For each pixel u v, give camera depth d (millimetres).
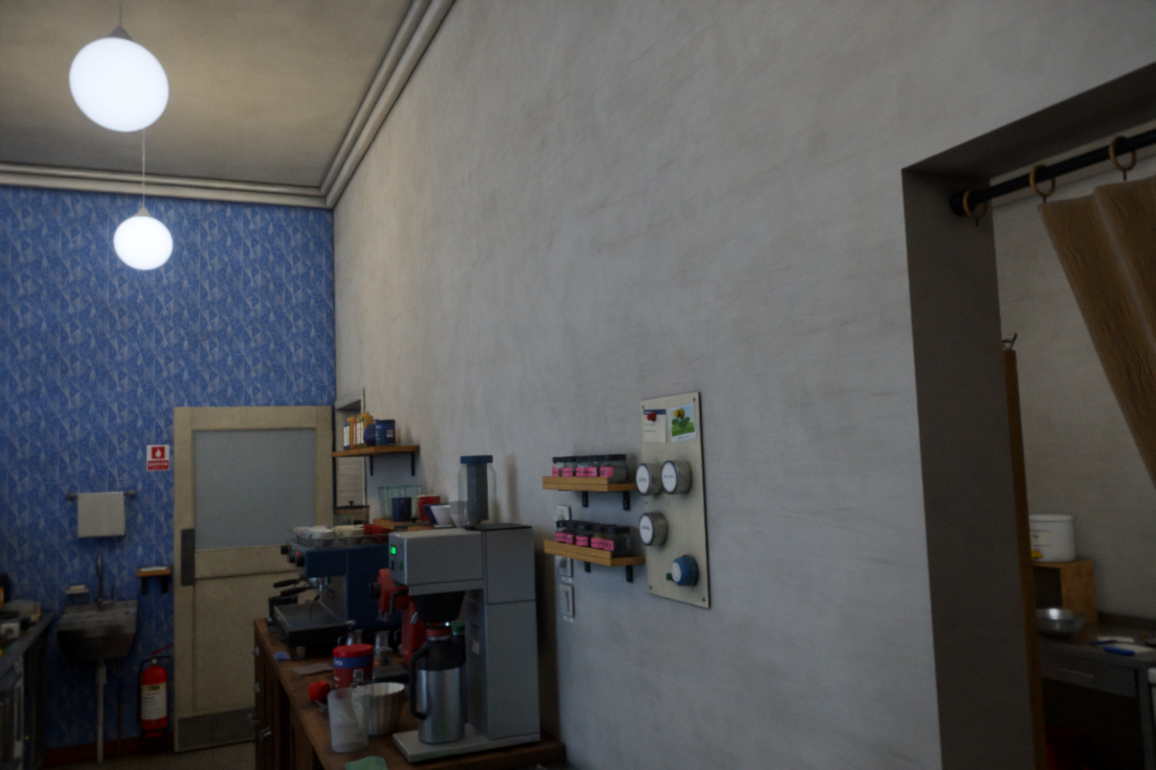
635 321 2167
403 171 4388
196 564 5720
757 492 1712
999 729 1348
